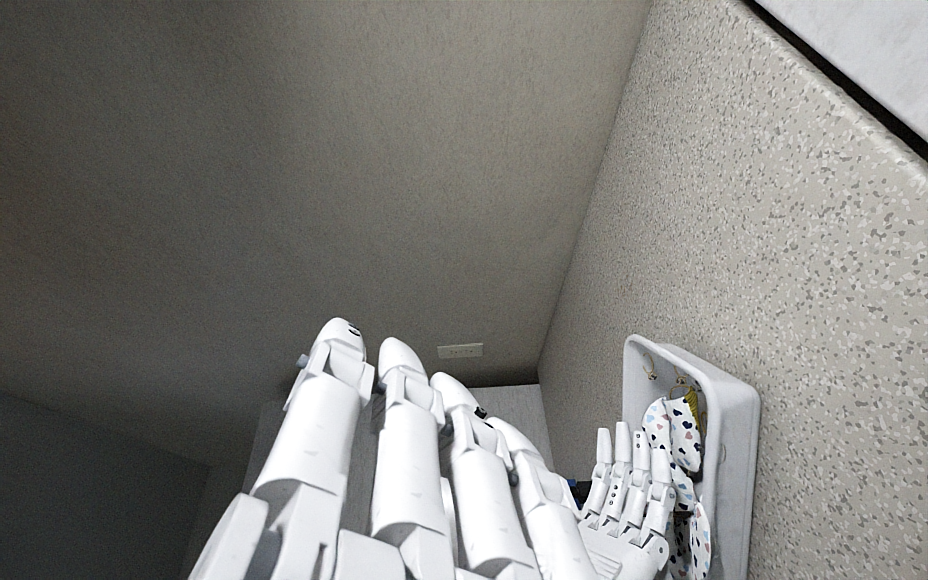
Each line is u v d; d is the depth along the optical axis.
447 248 0.668
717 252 0.303
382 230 0.624
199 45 0.394
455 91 0.445
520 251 0.684
